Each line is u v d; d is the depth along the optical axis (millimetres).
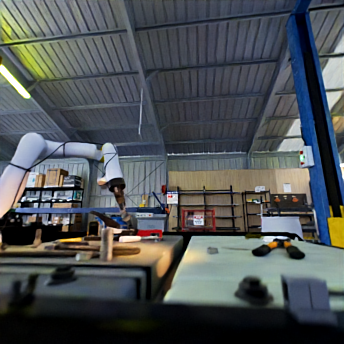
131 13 3740
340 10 3595
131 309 187
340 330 151
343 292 171
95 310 185
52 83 5163
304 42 3182
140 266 481
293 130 6353
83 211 5364
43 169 8348
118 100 5551
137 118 6135
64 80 4971
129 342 162
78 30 4028
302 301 167
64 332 170
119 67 4693
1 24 3982
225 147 7307
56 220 6837
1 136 7200
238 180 6999
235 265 491
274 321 163
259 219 6616
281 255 631
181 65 4615
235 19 3713
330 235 2318
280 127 6278
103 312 181
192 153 7671
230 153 7536
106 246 515
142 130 6612
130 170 7866
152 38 4109
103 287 332
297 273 414
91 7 3702
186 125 6367
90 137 7036
